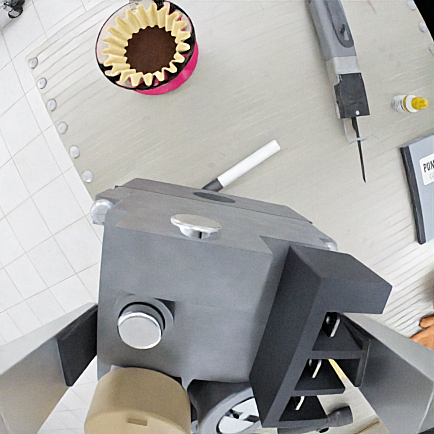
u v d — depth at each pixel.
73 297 1.370
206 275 0.067
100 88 0.385
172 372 0.090
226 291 0.068
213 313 0.086
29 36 1.012
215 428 0.089
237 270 0.068
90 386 1.558
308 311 0.063
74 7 0.986
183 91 0.389
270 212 0.124
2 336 1.474
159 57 0.339
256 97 0.392
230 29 0.364
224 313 0.086
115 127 0.403
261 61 0.378
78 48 0.367
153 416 0.070
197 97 0.392
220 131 0.406
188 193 0.129
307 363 0.074
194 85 0.387
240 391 0.089
